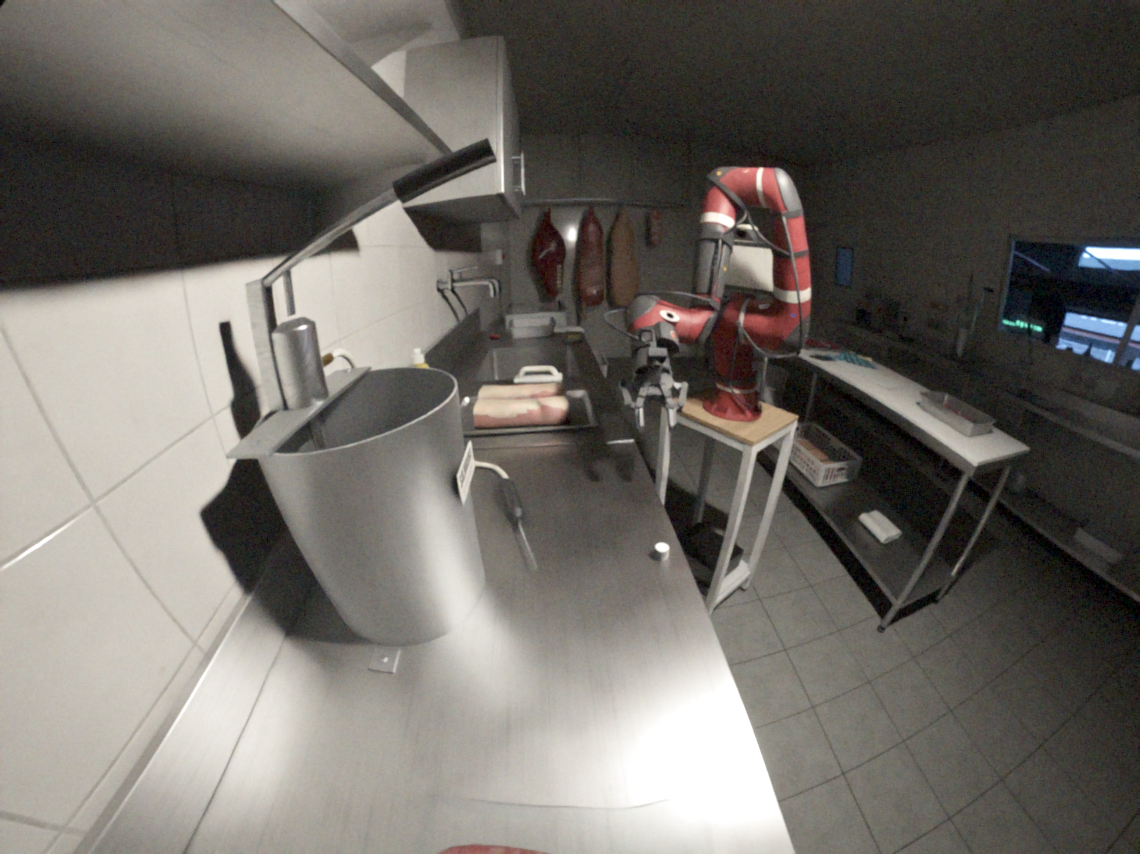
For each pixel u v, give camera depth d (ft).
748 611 4.755
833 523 5.331
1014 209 4.369
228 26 0.286
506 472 2.765
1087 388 3.482
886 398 4.092
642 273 15.140
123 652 0.505
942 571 3.790
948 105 4.113
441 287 4.696
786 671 3.726
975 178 5.129
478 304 7.782
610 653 1.429
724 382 3.851
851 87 5.095
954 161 5.557
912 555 4.268
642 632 1.521
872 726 2.640
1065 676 1.981
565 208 13.788
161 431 0.812
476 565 1.660
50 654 0.319
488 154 0.990
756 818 0.692
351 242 2.296
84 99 0.254
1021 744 1.655
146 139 0.457
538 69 6.713
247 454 0.917
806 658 3.828
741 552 4.815
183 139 0.545
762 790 0.780
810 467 6.707
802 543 5.896
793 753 2.681
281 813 0.604
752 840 0.627
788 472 6.829
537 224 14.001
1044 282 24.973
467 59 2.504
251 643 1.064
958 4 1.901
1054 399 4.277
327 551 1.128
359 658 1.311
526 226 14.003
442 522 1.348
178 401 0.900
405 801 0.772
